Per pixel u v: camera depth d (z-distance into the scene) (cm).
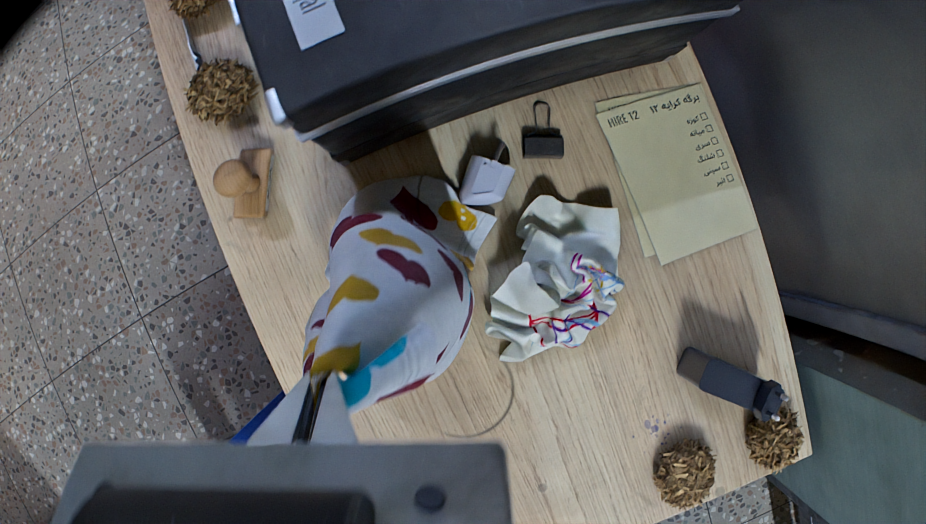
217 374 101.3
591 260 44.8
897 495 45.0
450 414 52.6
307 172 44.0
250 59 39.4
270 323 47.9
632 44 35.2
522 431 53.9
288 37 23.8
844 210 43.4
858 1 26.8
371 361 21.6
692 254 50.2
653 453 56.2
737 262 50.9
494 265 48.8
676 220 48.8
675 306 51.7
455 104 38.4
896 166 33.8
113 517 8.0
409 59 25.4
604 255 48.6
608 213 45.9
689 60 43.9
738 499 122.8
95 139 81.0
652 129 45.8
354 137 36.4
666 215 48.6
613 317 51.4
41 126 76.6
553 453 55.0
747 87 47.7
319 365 17.7
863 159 37.3
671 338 52.6
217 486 11.3
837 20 30.2
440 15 24.6
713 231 49.4
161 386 100.3
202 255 93.5
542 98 44.2
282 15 23.3
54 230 85.5
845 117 36.5
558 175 46.7
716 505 122.6
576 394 53.4
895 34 25.8
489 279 49.1
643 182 47.4
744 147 54.9
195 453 11.8
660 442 55.9
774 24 37.5
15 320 89.7
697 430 55.9
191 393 101.7
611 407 54.1
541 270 44.0
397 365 20.4
